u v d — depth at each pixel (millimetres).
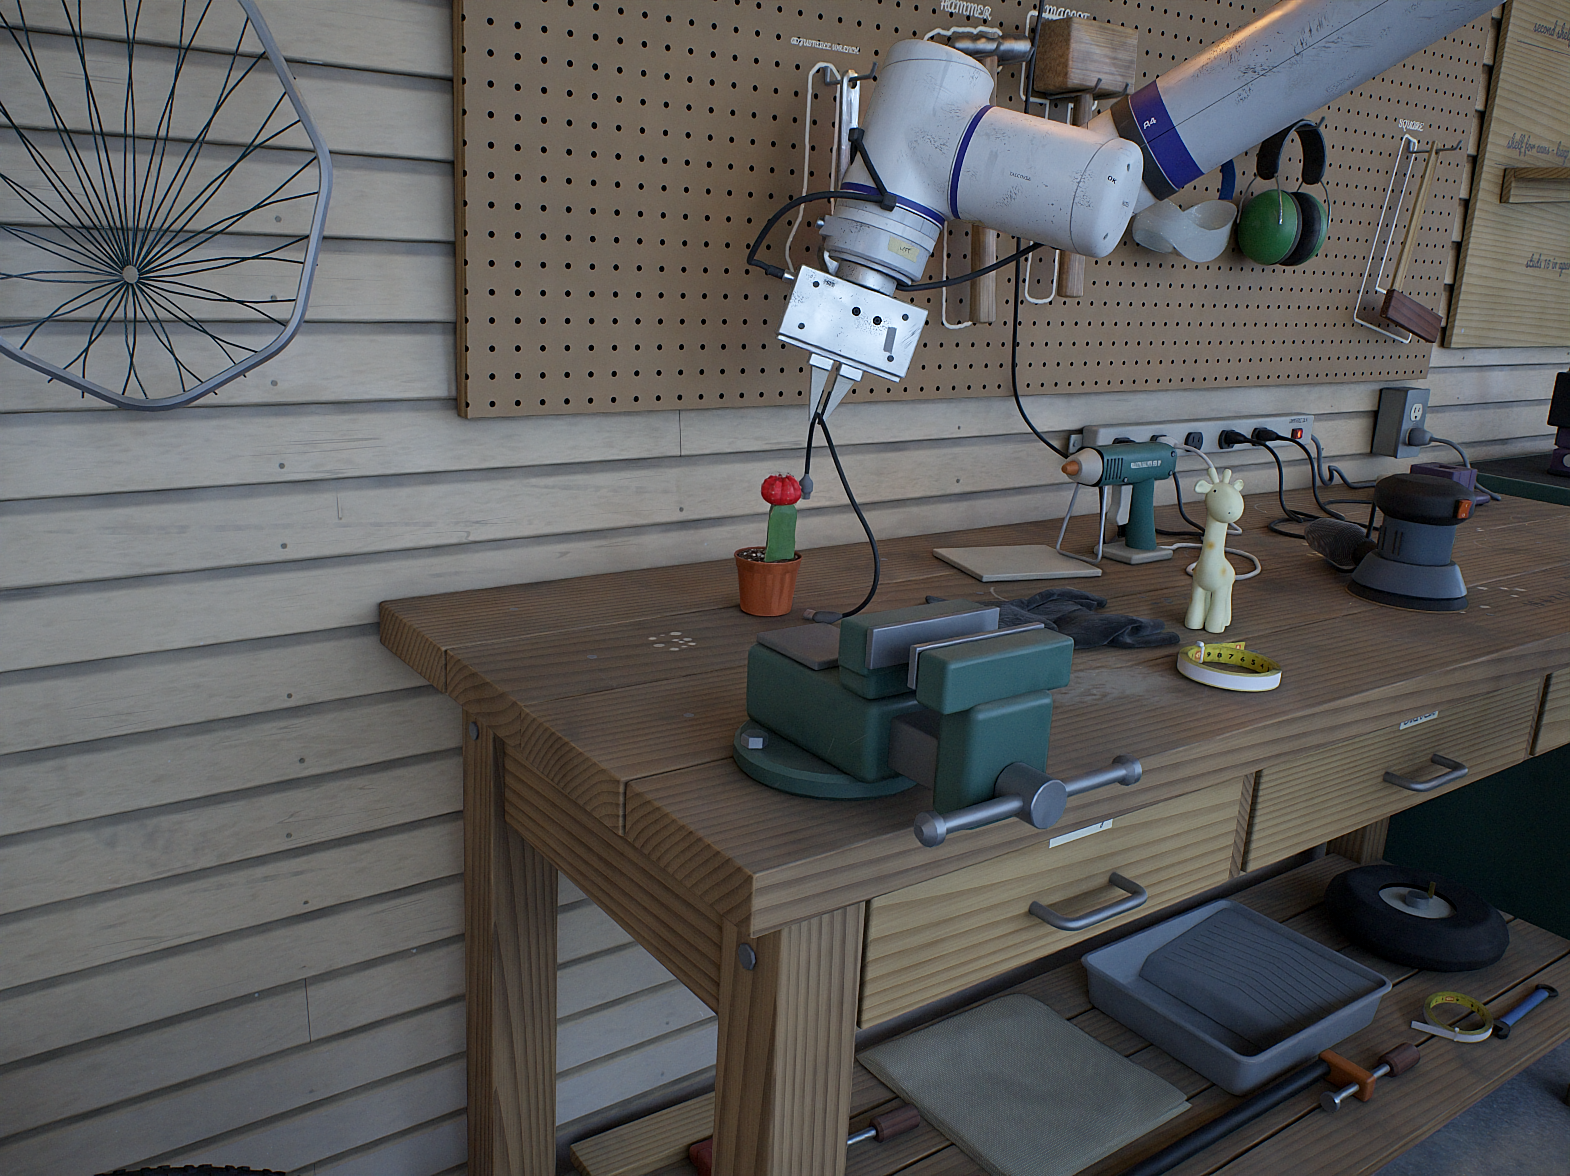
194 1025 1202
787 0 1278
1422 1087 1645
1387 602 1370
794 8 1285
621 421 1316
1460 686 1194
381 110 1105
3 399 989
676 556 1393
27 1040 1112
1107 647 1177
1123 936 2076
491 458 1238
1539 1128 1951
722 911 758
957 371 1532
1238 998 1765
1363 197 1937
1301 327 1922
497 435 1239
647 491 1354
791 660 861
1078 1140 1496
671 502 1373
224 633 1128
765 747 859
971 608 811
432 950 1334
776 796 829
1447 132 2030
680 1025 1554
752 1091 865
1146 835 1030
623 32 1185
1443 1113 1597
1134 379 1725
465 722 1216
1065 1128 1515
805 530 1493
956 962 925
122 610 1078
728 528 1429
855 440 1499
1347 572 1498
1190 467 1889
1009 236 1530
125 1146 1186
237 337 1083
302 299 1007
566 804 1083
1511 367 2407
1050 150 1073
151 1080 1185
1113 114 1186
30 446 1011
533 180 1168
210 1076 1224
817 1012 851
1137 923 2094
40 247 934
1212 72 1135
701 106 1250
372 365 1152
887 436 1527
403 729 1253
